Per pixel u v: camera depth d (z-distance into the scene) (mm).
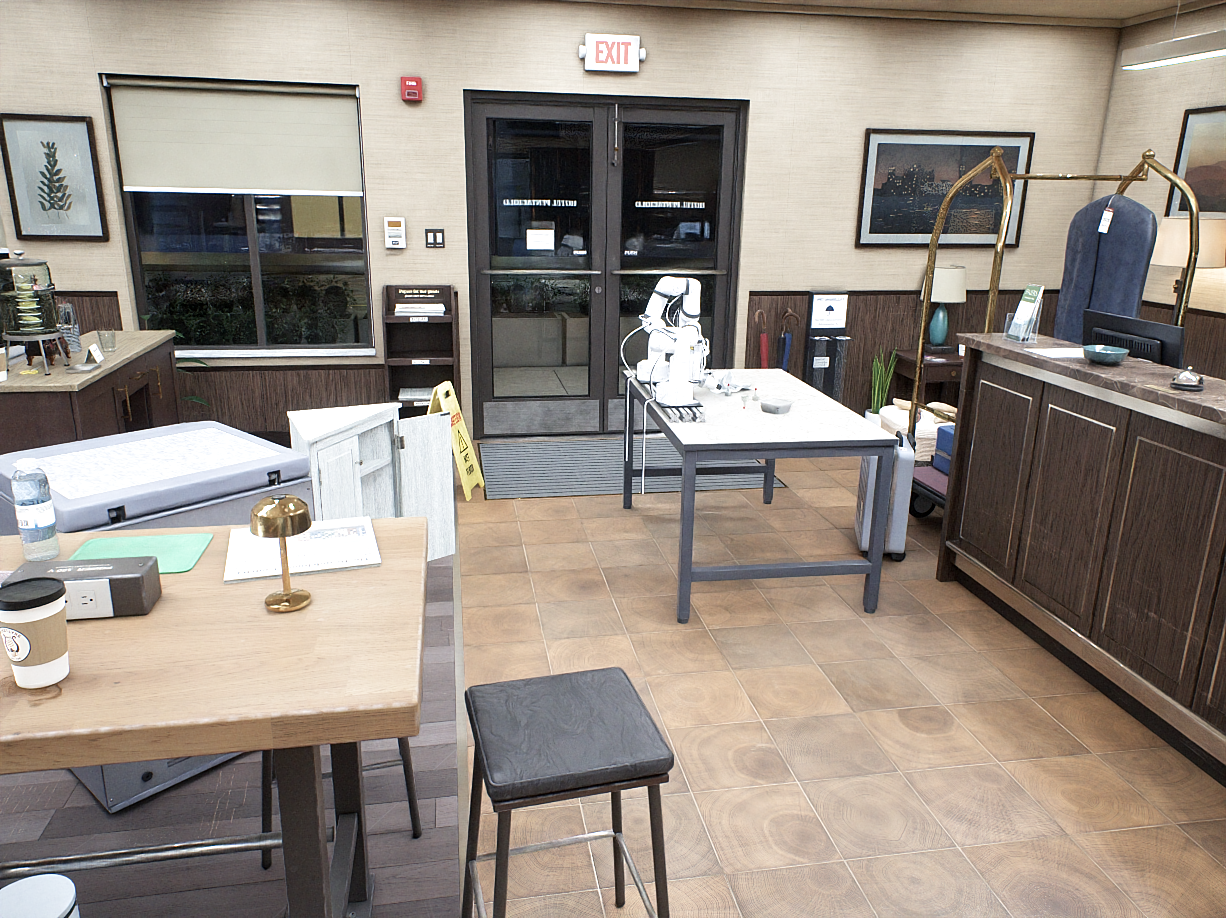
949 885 2271
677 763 2721
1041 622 3387
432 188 5576
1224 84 5291
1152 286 5854
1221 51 2837
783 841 2407
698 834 2426
